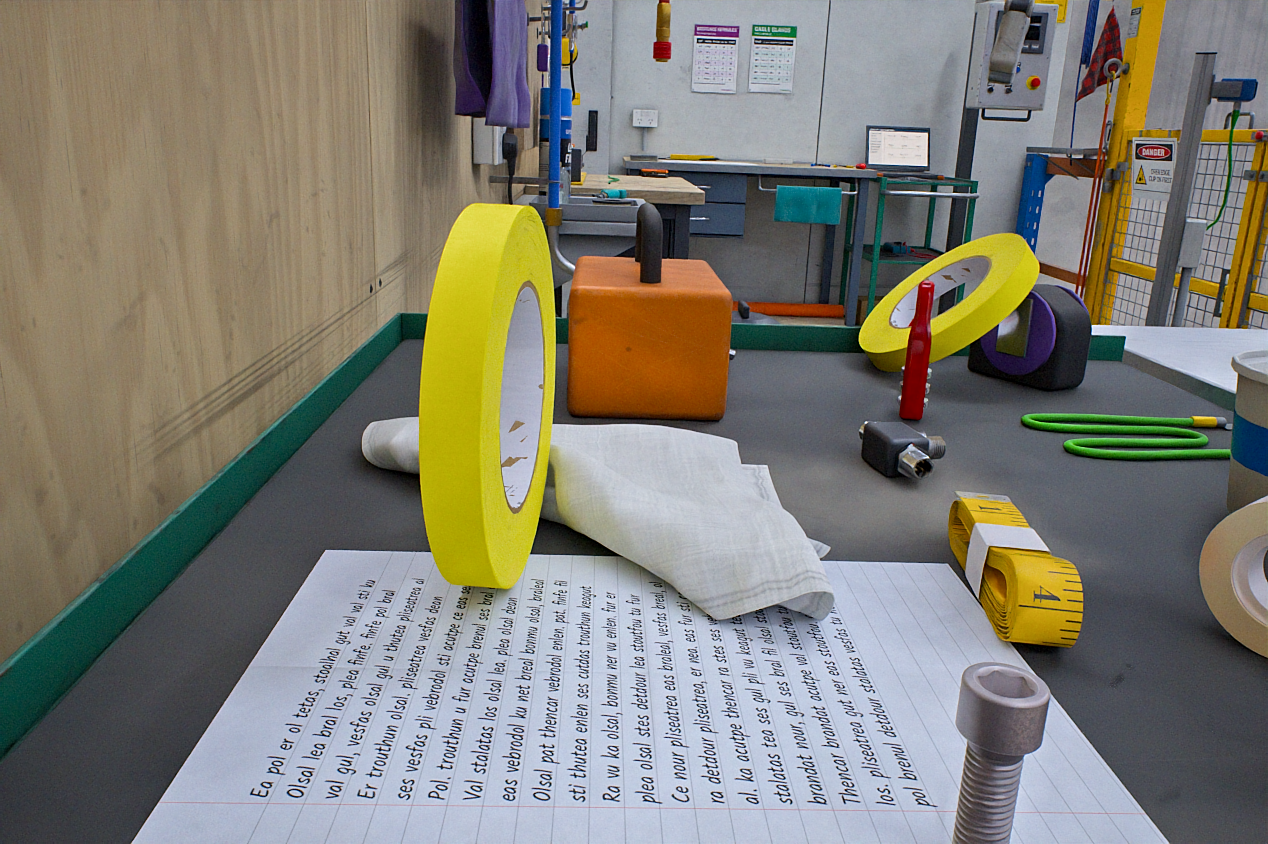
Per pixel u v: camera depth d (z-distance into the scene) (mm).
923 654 314
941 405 616
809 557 326
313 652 301
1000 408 615
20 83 335
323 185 702
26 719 262
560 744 261
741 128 4749
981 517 371
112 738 257
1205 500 466
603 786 245
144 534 437
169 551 348
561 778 247
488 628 319
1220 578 329
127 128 411
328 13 702
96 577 395
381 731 263
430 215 1144
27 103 339
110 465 404
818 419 575
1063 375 655
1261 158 3095
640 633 320
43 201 350
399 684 286
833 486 465
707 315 541
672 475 442
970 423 579
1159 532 424
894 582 365
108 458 402
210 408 507
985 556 345
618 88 4680
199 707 272
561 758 255
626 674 296
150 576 334
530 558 373
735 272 4941
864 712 281
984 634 328
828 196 4196
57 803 232
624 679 293
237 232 538
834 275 4961
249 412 565
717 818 235
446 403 279
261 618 322
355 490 436
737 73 4679
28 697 263
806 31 4636
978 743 207
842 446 526
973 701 207
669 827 231
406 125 990
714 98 4707
